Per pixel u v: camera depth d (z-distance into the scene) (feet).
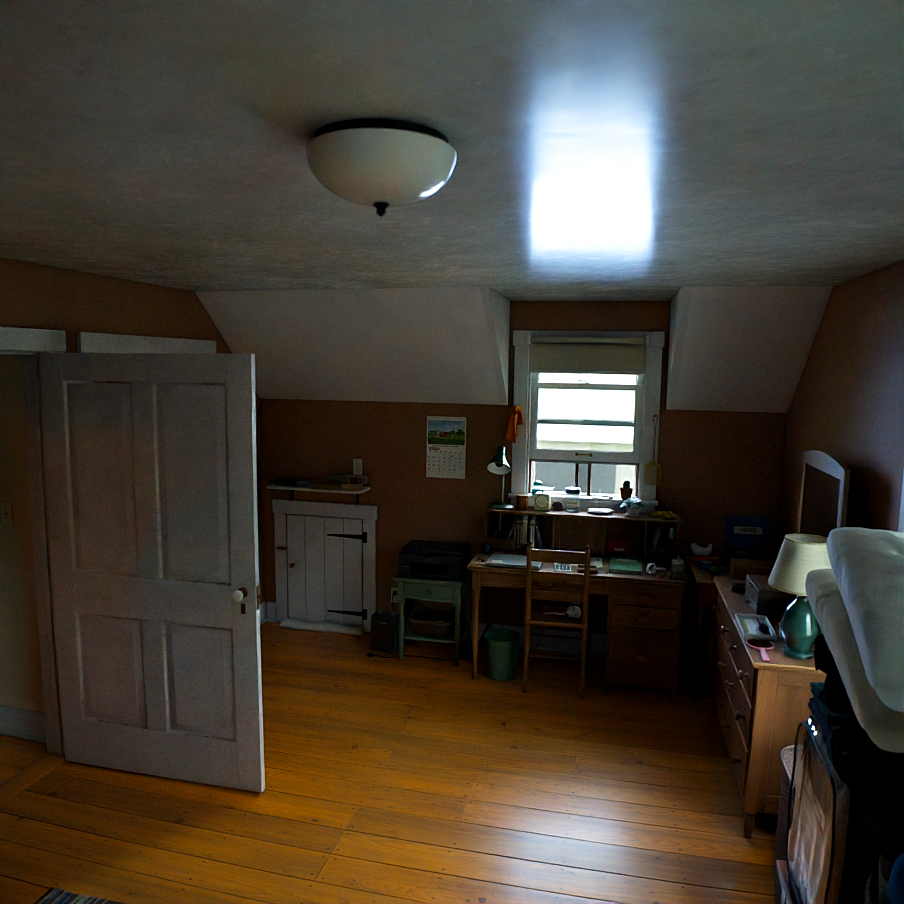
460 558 14.871
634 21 2.901
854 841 5.198
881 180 5.153
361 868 8.856
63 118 4.112
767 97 3.669
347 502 16.841
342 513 16.823
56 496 10.490
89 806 9.929
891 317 8.982
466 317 13.601
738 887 8.536
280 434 17.043
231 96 3.800
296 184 5.697
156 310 13.020
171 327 13.495
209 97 3.812
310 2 2.787
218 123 4.236
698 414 14.821
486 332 13.865
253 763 10.344
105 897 8.169
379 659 15.437
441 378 15.304
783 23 2.860
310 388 16.384
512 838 9.499
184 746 10.548
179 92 3.736
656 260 9.339
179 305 13.712
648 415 14.999
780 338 12.723
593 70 3.409
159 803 10.075
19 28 2.961
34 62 3.316
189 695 10.440
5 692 11.776
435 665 15.171
